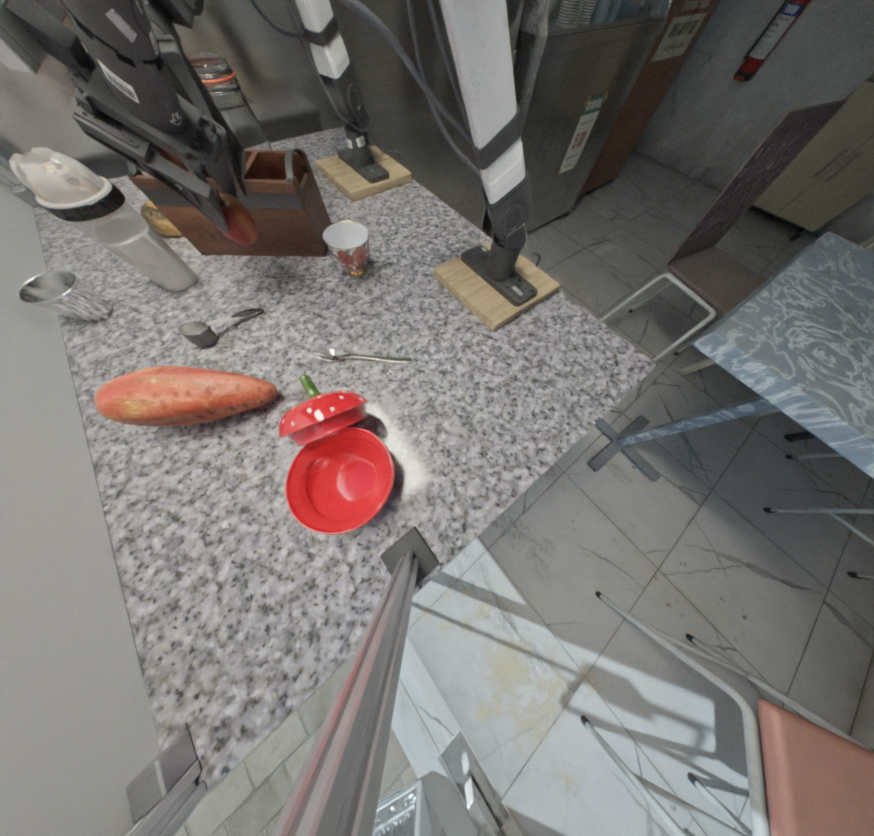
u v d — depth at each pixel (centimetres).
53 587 20.8
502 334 41.0
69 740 17.1
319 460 27.8
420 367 37.4
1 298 32.2
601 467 104.7
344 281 44.4
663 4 110.0
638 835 65.8
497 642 81.1
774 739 41.7
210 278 43.0
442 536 27.9
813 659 83.4
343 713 7.5
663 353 113.1
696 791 69.6
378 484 29.0
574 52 96.9
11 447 24.0
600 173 192.9
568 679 78.1
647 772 70.6
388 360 37.3
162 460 29.9
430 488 30.1
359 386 35.5
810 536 100.2
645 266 169.6
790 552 97.2
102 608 22.5
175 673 22.2
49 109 48.0
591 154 151.9
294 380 35.4
